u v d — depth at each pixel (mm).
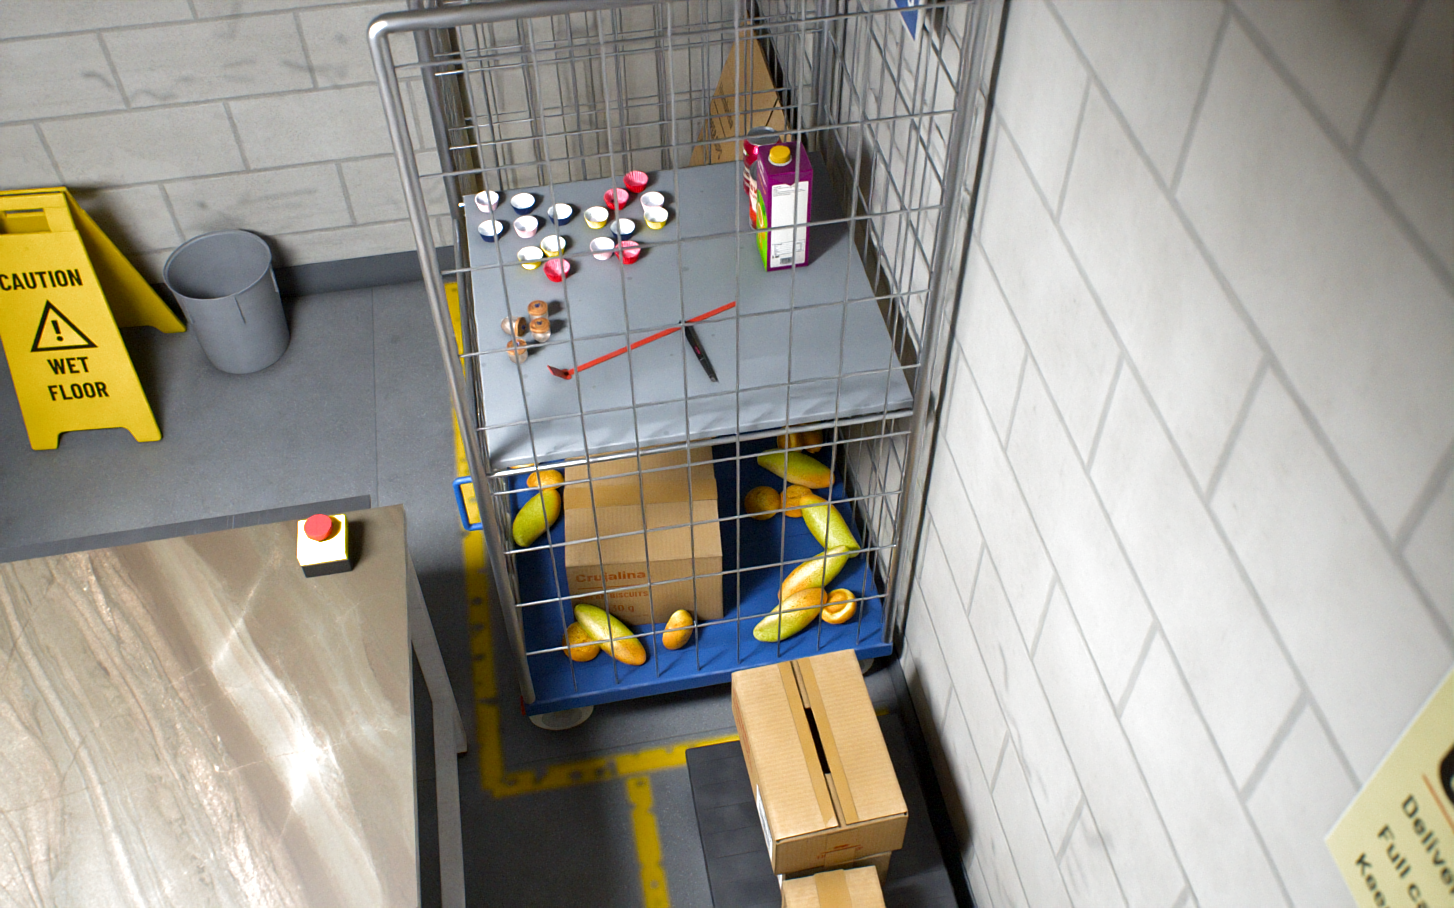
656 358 2146
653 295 2240
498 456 2018
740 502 2781
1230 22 1103
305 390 3276
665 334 2178
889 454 2330
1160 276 1292
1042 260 1587
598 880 2475
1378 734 1043
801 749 2200
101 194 3165
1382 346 965
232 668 1927
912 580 2451
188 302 3124
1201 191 1190
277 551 2059
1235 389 1181
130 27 2876
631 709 2701
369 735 1855
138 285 3200
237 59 2974
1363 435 1004
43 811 1791
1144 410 1371
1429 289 905
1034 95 1538
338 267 3444
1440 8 856
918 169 2034
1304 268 1048
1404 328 938
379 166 3246
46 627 1976
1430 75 874
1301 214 1041
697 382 2111
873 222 2351
